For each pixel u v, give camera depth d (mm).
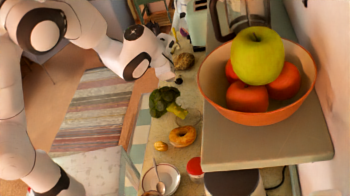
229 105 431
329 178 431
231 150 437
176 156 978
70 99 2857
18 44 595
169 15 3251
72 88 2984
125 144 2269
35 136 2587
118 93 2731
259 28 410
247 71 400
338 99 357
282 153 411
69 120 2625
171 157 980
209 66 494
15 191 2162
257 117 389
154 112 1036
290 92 431
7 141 660
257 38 408
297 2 537
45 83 3194
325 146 399
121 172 1008
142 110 2494
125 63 922
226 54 512
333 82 372
